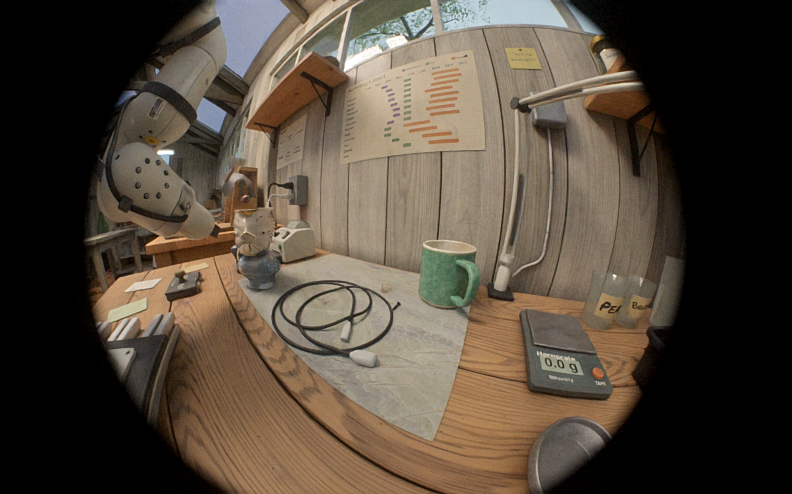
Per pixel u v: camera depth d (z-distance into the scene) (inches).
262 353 4.99
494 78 8.91
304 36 21.32
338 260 17.89
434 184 13.96
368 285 12.38
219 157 95.76
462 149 12.06
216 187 111.11
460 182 12.75
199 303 6.65
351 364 5.33
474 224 12.72
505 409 2.93
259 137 34.17
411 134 14.09
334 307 9.20
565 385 2.46
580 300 8.08
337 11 15.67
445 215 13.92
